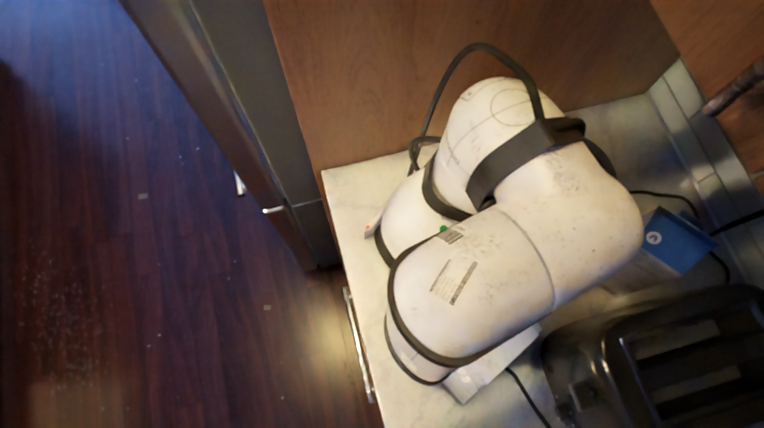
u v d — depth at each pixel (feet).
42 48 6.584
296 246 4.342
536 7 1.913
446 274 0.911
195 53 1.787
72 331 5.318
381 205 2.693
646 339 2.084
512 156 1.001
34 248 5.630
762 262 2.458
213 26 1.688
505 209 0.991
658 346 2.074
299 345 5.310
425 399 2.352
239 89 2.050
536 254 0.918
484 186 1.073
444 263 0.925
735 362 1.832
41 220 5.748
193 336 5.323
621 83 2.773
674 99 2.770
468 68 2.191
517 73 1.103
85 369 5.186
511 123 1.019
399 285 0.978
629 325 1.876
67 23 6.734
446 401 2.350
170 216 5.793
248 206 5.854
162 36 1.668
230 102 2.147
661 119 2.904
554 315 2.502
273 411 5.077
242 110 2.210
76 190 5.886
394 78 2.106
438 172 1.313
